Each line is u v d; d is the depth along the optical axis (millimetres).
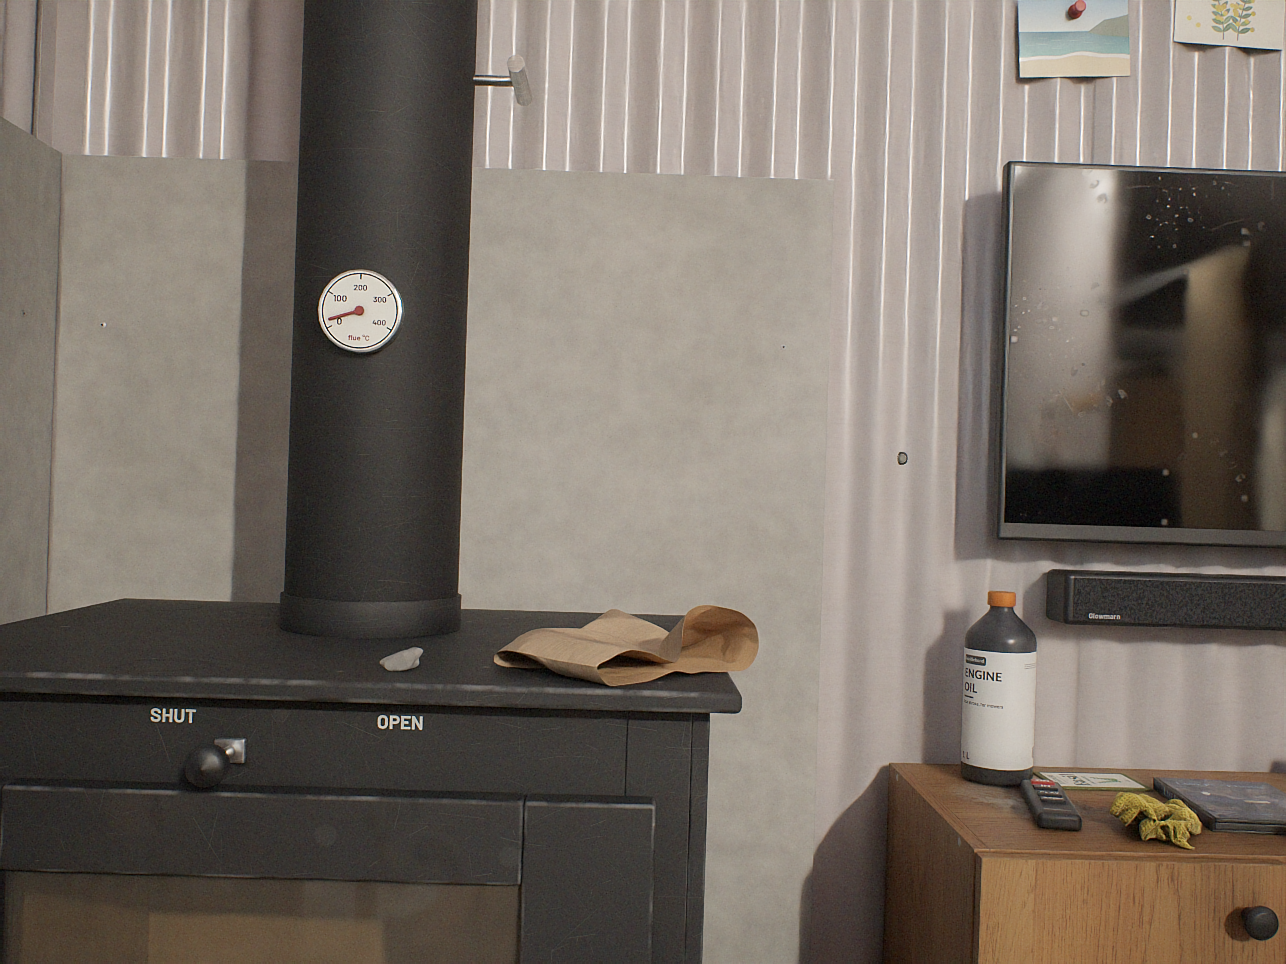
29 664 783
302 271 1001
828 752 1586
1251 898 1172
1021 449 1495
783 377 1543
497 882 762
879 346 1577
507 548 1537
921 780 1472
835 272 1582
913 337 1592
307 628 979
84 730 785
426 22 989
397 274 979
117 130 1581
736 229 1543
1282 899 1173
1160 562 1580
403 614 981
